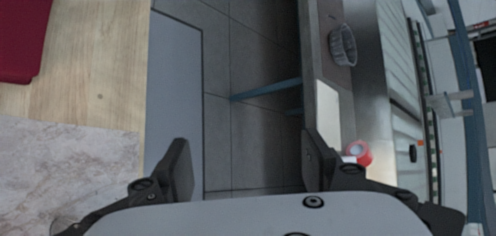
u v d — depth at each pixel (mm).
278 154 2315
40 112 458
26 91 440
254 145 2099
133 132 590
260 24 2360
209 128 1786
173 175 124
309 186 148
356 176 110
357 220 74
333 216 76
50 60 479
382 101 2065
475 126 2471
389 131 2039
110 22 580
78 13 527
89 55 540
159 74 1552
